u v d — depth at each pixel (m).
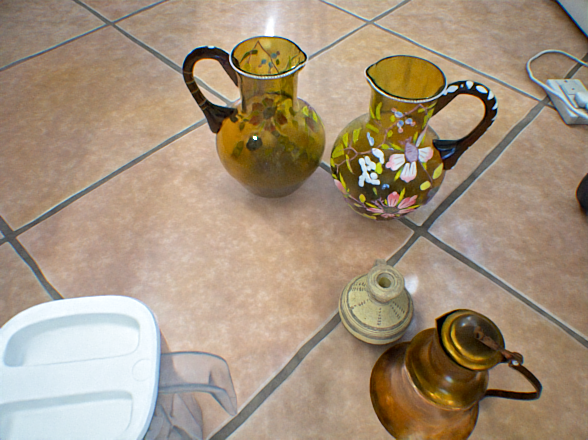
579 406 0.516
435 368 0.418
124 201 0.703
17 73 0.915
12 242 0.653
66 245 0.649
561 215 0.695
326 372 0.538
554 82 0.880
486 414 0.509
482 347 0.372
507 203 0.710
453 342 0.377
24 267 0.624
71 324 0.323
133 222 0.677
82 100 0.861
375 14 1.085
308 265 0.633
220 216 0.686
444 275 0.625
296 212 0.693
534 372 0.540
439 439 0.479
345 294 0.548
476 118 0.841
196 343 0.559
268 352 0.553
